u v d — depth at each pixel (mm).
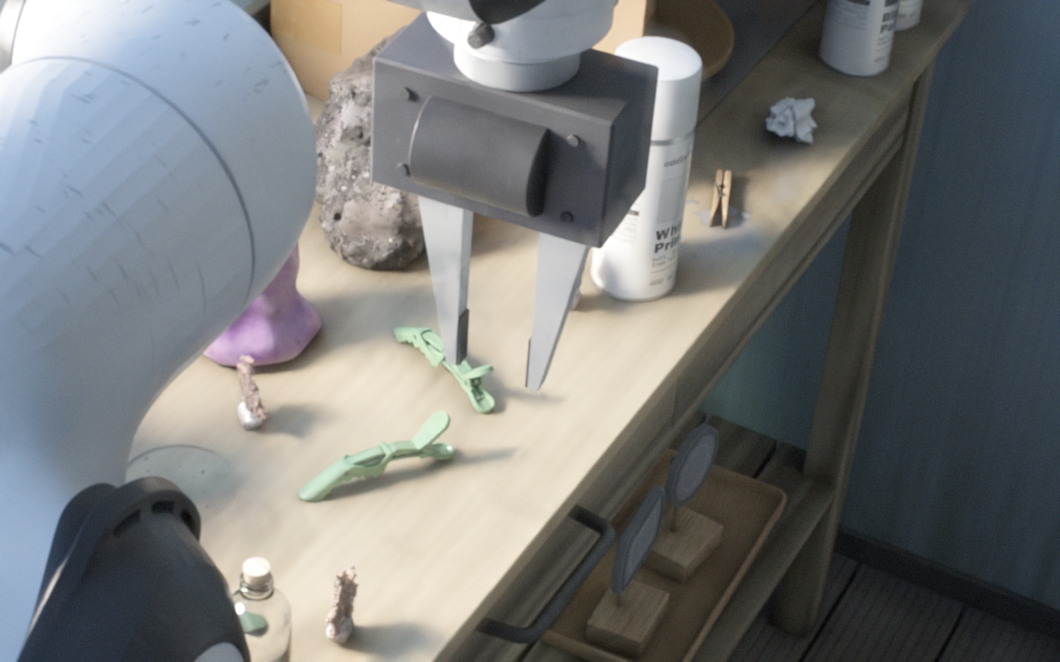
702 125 1767
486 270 1580
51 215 578
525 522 1360
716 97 1798
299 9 1719
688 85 1452
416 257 1588
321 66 1742
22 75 623
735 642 2135
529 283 1570
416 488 1380
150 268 596
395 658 1256
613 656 2072
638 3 1553
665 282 1560
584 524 1469
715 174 1707
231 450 1398
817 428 2297
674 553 2183
